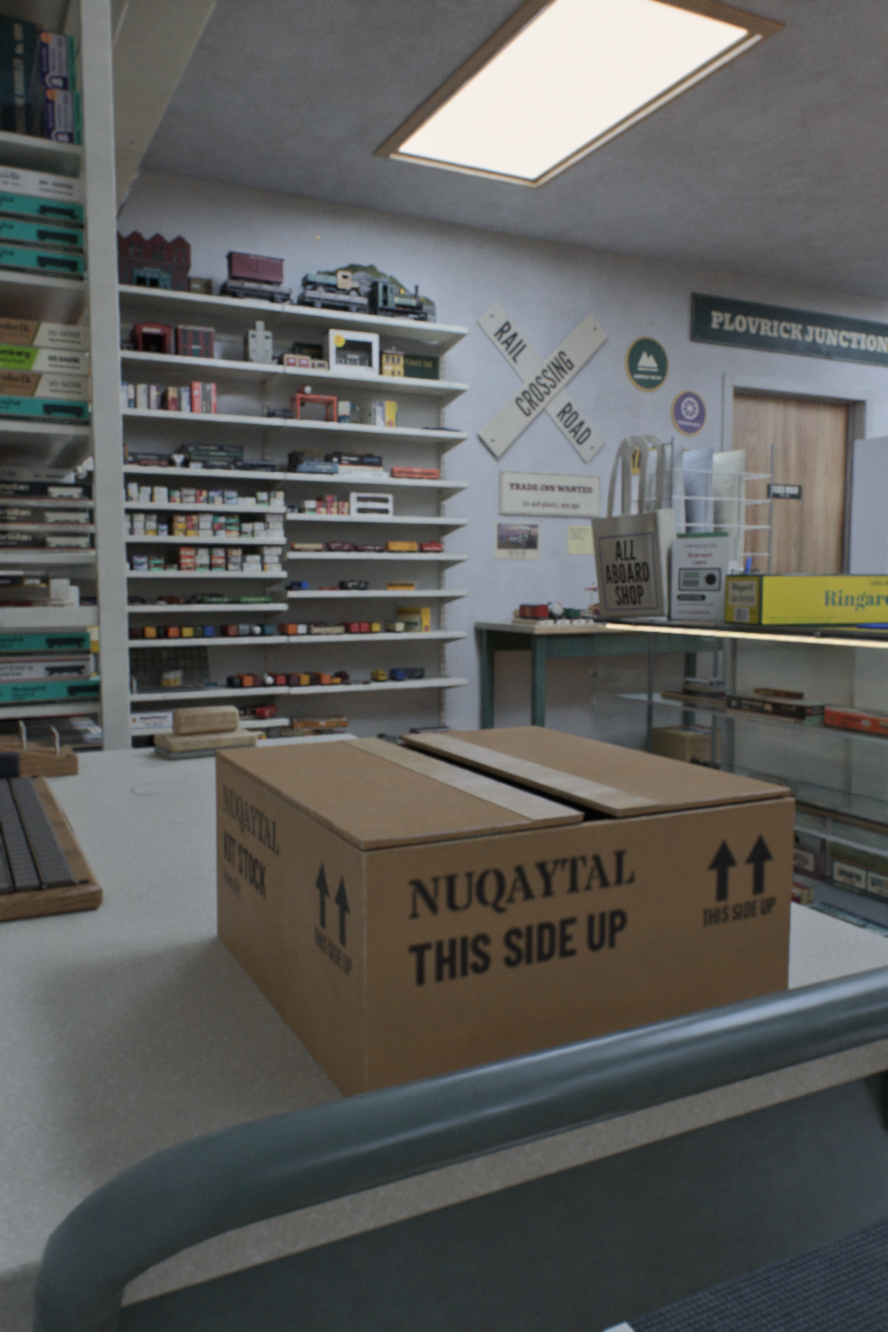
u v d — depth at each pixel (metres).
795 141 3.642
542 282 4.711
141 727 3.795
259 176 3.953
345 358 4.087
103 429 1.538
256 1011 0.448
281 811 0.429
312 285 4.000
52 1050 0.411
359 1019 0.355
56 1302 0.235
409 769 0.477
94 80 1.494
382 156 3.734
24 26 1.695
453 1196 0.342
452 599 4.499
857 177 3.968
